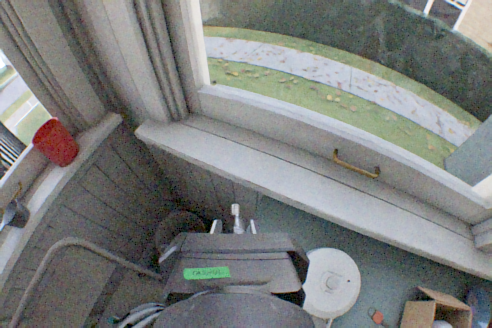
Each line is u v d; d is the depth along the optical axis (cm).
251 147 37.2
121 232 68.7
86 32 27.9
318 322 24.6
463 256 21.8
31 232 26.4
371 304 26.0
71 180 40.2
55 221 38.1
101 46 30.5
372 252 31.7
